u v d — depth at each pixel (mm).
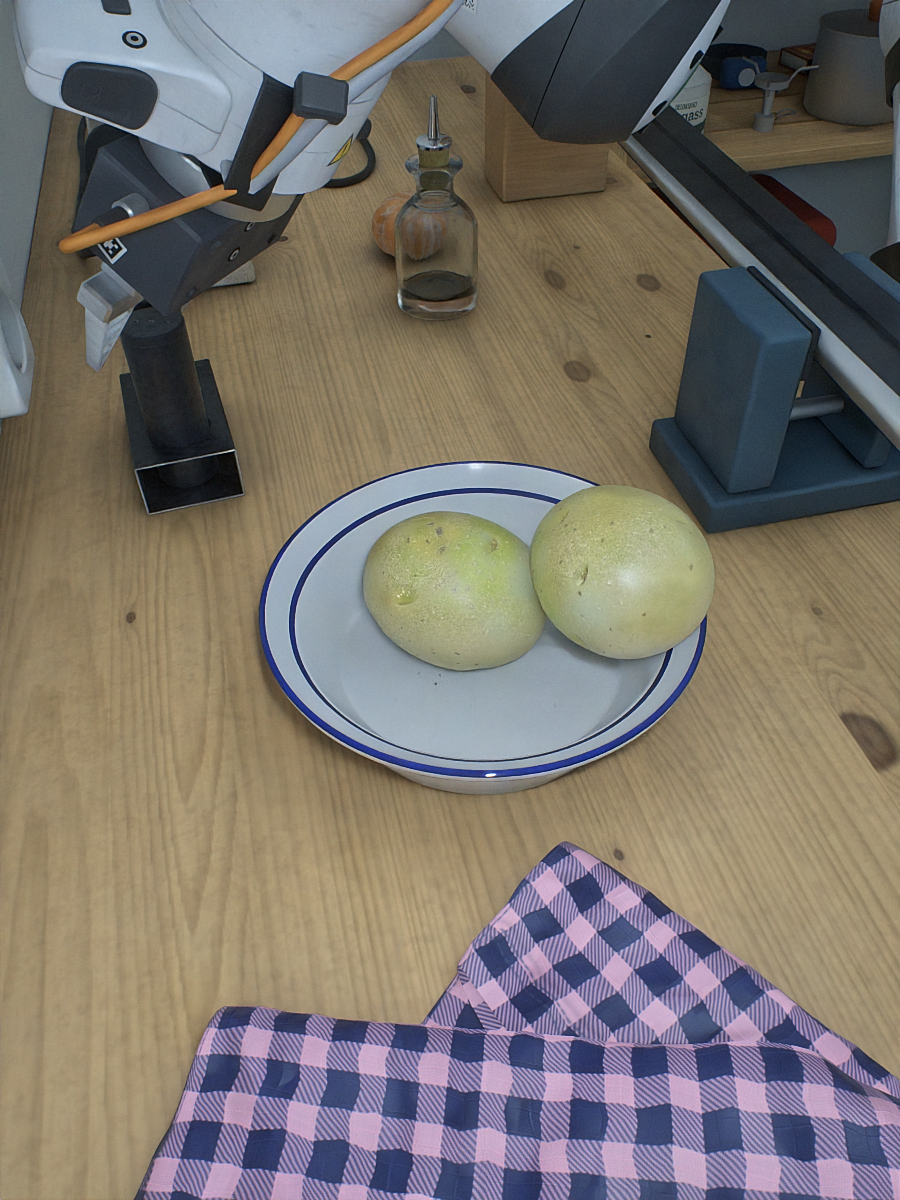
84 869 358
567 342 626
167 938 338
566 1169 270
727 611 448
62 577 473
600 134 396
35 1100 300
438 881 351
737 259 484
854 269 455
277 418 569
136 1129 294
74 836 368
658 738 396
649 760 388
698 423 494
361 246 734
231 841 365
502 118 745
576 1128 276
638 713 350
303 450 545
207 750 396
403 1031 301
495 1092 286
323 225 763
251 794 380
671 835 363
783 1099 271
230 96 340
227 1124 282
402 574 367
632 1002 308
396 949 333
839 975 324
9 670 429
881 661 424
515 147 757
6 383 456
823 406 492
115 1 333
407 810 373
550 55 366
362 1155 280
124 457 544
